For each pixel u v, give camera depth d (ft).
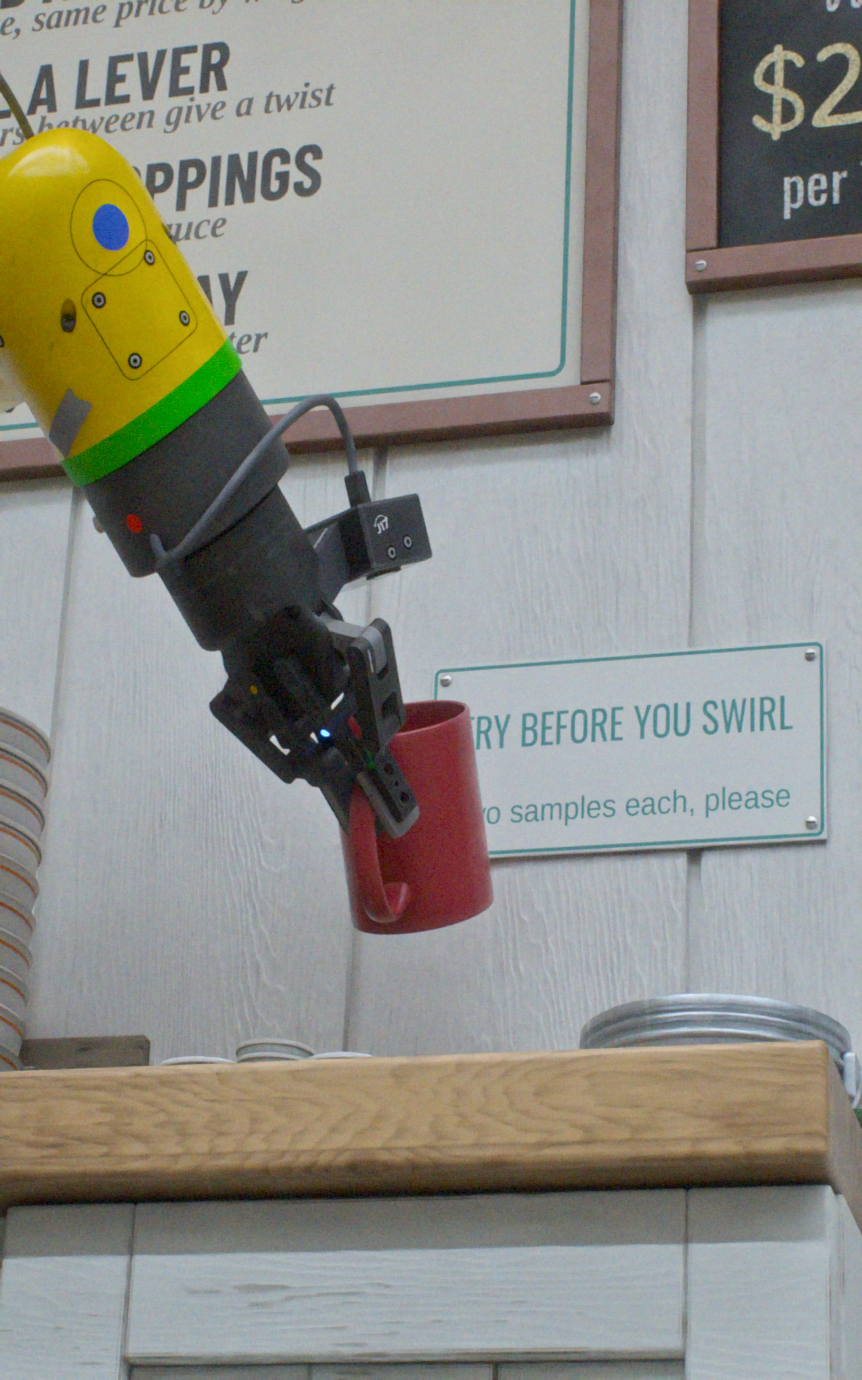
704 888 5.483
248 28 6.427
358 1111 3.652
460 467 5.927
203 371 4.790
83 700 5.969
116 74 6.477
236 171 6.304
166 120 6.399
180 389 4.763
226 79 6.395
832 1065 3.566
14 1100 3.779
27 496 6.173
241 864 5.749
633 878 5.527
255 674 5.006
